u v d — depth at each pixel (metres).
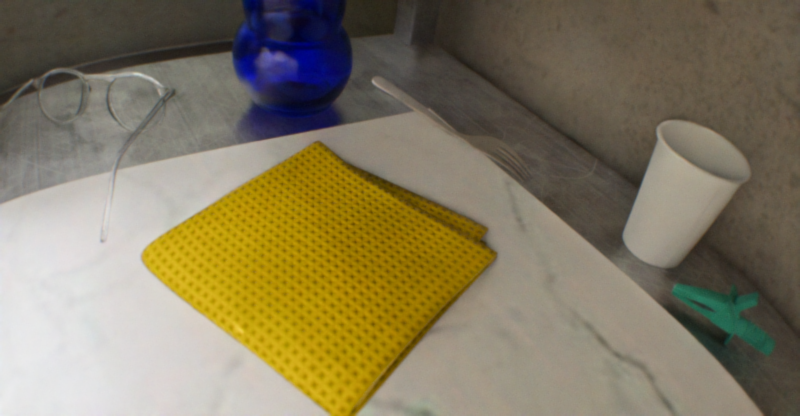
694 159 0.359
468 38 0.614
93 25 0.846
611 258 0.362
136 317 0.269
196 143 0.400
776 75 0.325
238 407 0.240
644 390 0.276
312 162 0.367
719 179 0.297
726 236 0.409
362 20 0.801
